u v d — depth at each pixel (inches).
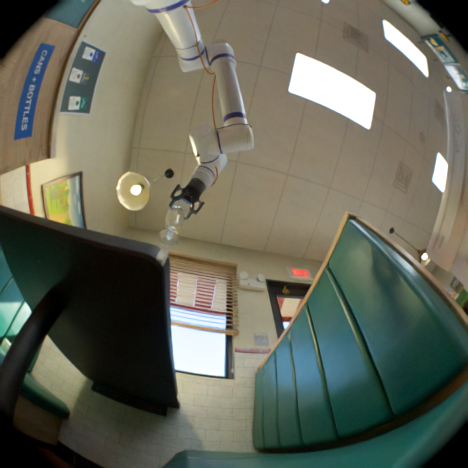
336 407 10.78
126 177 48.16
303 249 100.47
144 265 9.11
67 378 21.19
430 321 6.16
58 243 8.39
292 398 18.74
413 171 77.21
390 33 30.39
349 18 34.16
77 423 12.65
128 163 74.52
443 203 13.17
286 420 16.96
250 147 27.42
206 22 44.37
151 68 55.36
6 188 15.11
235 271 76.43
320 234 96.45
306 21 41.96
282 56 55.07
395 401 5.60
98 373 20.07
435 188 80.72
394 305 10.04
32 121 9.50
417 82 46.43
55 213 35.16
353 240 18.23
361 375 10.23
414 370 5.68
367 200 87.32
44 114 11.17
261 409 26.28
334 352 15.39
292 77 59.99
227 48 23.38
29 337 5.96
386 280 11.78
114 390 24.56
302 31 46.15
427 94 48.39
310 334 21.85
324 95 63.15
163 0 6.52
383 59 45.73
